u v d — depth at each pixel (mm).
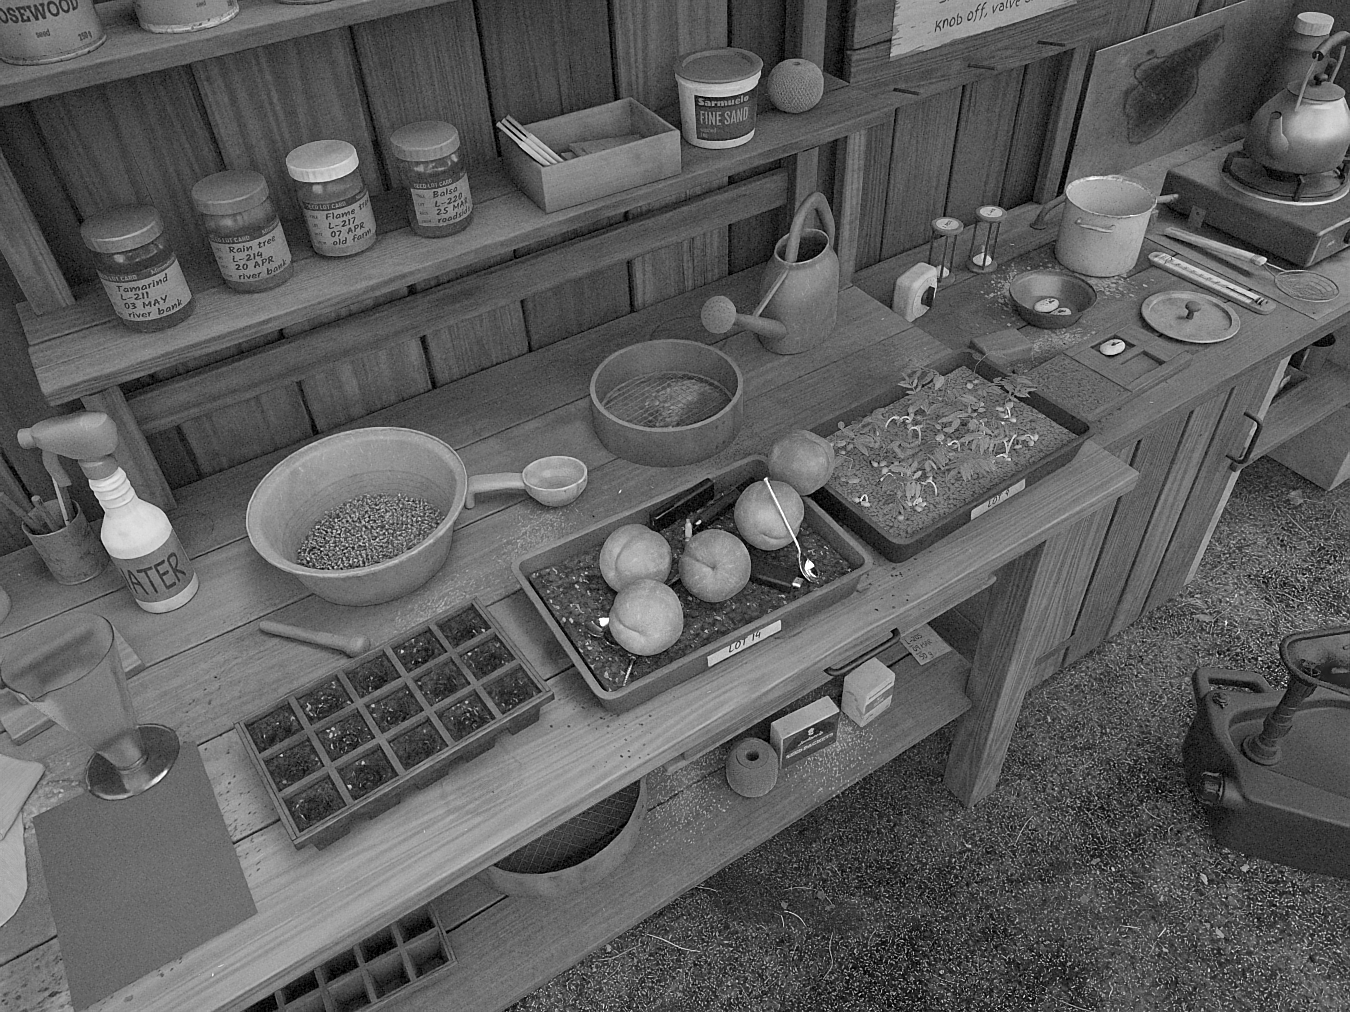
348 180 1254
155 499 1413
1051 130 2078
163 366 1144
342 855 1051
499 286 1554
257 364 1410
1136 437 1661
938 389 1509
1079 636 2073
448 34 1345
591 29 1451
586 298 1713
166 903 1019
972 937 1785
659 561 1189
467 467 1480
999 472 1375
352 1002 1469
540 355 1675
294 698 1127
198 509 1438
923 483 1332
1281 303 1879
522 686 1142
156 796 1106
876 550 1325
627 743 1135
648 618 1118
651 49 1521
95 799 1107
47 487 1389
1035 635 1654
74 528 1300
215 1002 949
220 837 1068
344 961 1503
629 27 1481
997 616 1643
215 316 1184
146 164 1234
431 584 1318
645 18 1487
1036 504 1382
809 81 1483
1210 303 1877
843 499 1319
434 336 1591
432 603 1294
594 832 1634
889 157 1918
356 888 1024
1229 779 1807
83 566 1330
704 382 1599
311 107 1302
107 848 1064
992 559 1316
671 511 1307
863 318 1717
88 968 975
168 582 1271
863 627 1240
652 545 1188
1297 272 1950
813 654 1214
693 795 1690
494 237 1293
